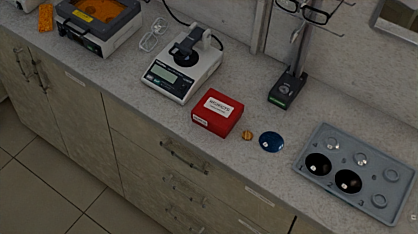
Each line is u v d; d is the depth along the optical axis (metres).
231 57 1.369
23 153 2.159
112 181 1.856
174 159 1.343
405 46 1.064
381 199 1.065
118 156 1.623
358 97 1.255
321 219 1.045
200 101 1.208
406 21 1.006
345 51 1.181
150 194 1.670
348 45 1.163
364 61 1.164
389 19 1.029
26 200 2.007
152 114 1.238
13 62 1.677
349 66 1.205
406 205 1.065
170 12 1.450
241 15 1.333
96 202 1.998
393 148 1.163
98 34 1.314
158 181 1.537
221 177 1.229
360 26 1.105
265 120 1.222
